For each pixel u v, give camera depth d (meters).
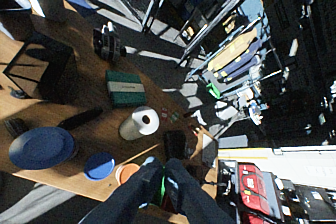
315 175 1.659
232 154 2.240
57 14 0.505
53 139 0.265
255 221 1.509
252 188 1.741
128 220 0.063
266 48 3.397
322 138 5.826
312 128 5.578
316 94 4.355
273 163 1.819
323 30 3.065
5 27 0.365
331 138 5.814
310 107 4.474
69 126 0.414
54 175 0.374
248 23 3.127
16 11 0.347
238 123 4.360
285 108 4.842
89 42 0.599
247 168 1.957
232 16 3.323
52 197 0.875
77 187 0.400
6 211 0.735
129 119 0.413
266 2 2.803
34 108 0.393
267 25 3.016
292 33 3.317
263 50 3.460
